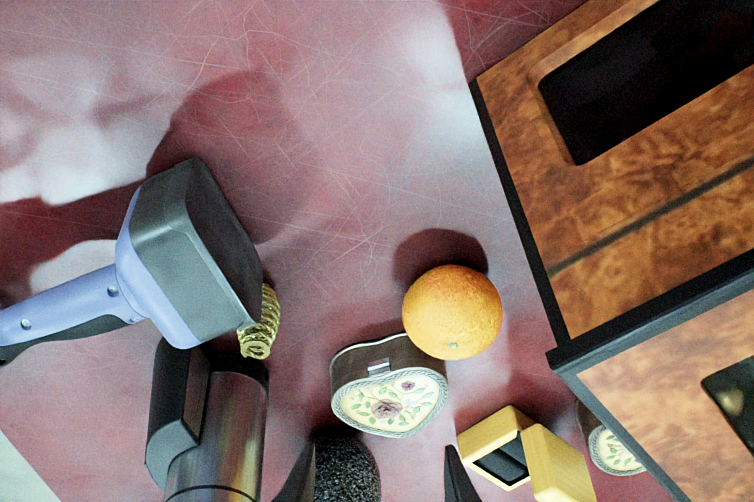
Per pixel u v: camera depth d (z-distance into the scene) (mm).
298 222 429
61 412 522
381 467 592
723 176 238
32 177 398
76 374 498
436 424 561
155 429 427
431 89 380
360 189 417
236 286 372
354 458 519
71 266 439
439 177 416
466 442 559
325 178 411
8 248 427
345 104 382
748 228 220
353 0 348
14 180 399
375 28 357
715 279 212
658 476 267
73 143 387
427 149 403
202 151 395
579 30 343
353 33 358
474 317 420
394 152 403
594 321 234
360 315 481
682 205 241
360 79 374
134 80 366
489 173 416
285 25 353
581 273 250
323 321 483
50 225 419
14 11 341
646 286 230
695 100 267
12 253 430
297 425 550
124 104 374
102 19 346
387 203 425
